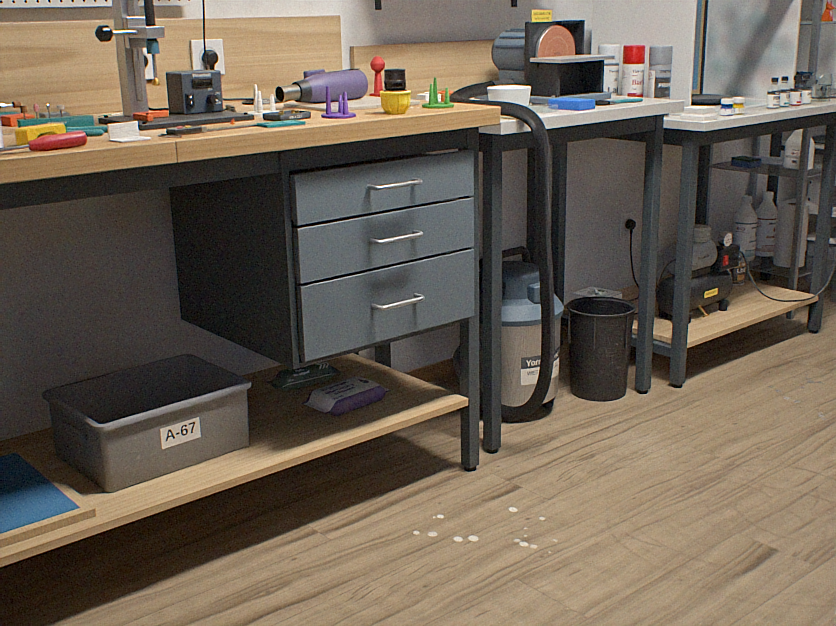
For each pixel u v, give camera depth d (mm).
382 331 2243
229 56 2489
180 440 2123
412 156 2441
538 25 2778
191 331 2610
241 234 2181
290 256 2064
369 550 2204
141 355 2533
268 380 2648
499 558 2163
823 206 3448
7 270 2275
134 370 2306
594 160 3482
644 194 2890
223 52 2476
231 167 1945
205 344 2645
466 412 2520
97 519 1939
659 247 3827
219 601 2025
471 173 2316
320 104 2334
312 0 2634
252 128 1962
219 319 2338
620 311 3067
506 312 2754
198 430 2148
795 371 3216
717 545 2198
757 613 1952
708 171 3798
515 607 1986
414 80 2877
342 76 2373
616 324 2922
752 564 2121
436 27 2916
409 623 1941
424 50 2877
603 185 3541
